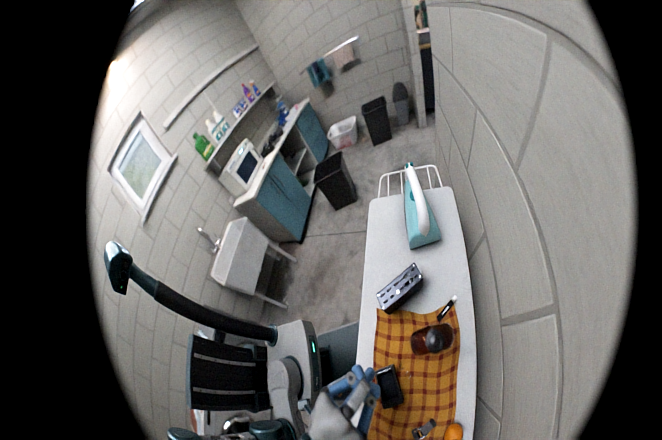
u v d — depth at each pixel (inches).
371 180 78.11
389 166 77.73
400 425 10.16
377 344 15.40
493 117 10.30
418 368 12.56
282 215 63.63
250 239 47.83
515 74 5.79
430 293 15.83
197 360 8.89
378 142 88.88
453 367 11.17
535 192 6.14
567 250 3.26
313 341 20.69
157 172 23.35
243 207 57.16
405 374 12.63
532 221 6.64
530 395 3.53
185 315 8.84
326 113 104.09
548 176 4.73
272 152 61.98
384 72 79.95
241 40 53.57
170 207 28.77
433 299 15.38
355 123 98.67
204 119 41.83
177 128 29.61
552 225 4.60
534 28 2.57
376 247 21.43
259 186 52.01
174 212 30.45
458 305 13.87
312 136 89.63
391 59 73.75
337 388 8.07
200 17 24.79
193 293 34.58
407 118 86.92
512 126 7.76
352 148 99.48
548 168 4.65
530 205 6.84
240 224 52.96
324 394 7.02
